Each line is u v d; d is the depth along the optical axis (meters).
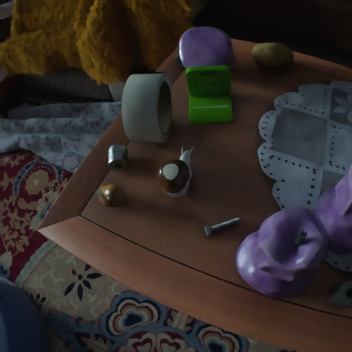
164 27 0.758
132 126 0.364
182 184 0.320
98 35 0.785
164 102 0.433
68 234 0.354
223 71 0.408
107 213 0.368
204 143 0.418
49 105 1.240
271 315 0.261
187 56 0.433
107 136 0.454
